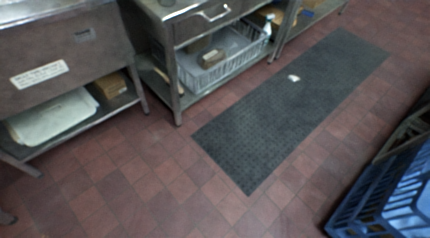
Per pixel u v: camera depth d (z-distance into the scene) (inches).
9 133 50.56
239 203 55.32
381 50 93.50
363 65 87.66
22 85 37.83
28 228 49.08
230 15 47.92
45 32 35.05
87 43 40.20
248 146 63.78
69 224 49.93
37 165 56.11
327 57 88.57
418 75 87.48
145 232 50.18
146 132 63.58
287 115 71.27
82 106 54.41
